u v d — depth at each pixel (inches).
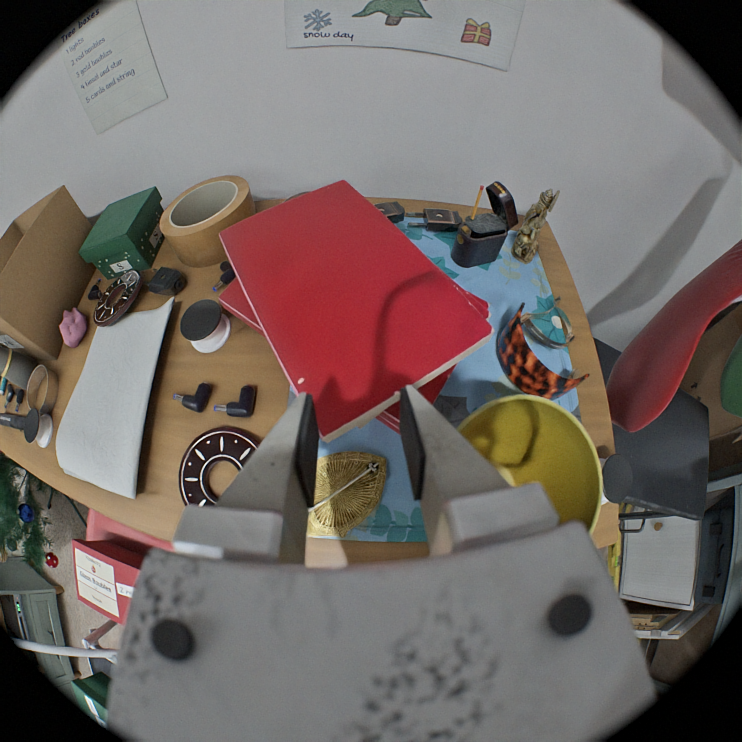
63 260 8.98
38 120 4.93
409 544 7.01
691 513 11.74
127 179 11.07
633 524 27.52
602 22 2.93
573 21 3.59
